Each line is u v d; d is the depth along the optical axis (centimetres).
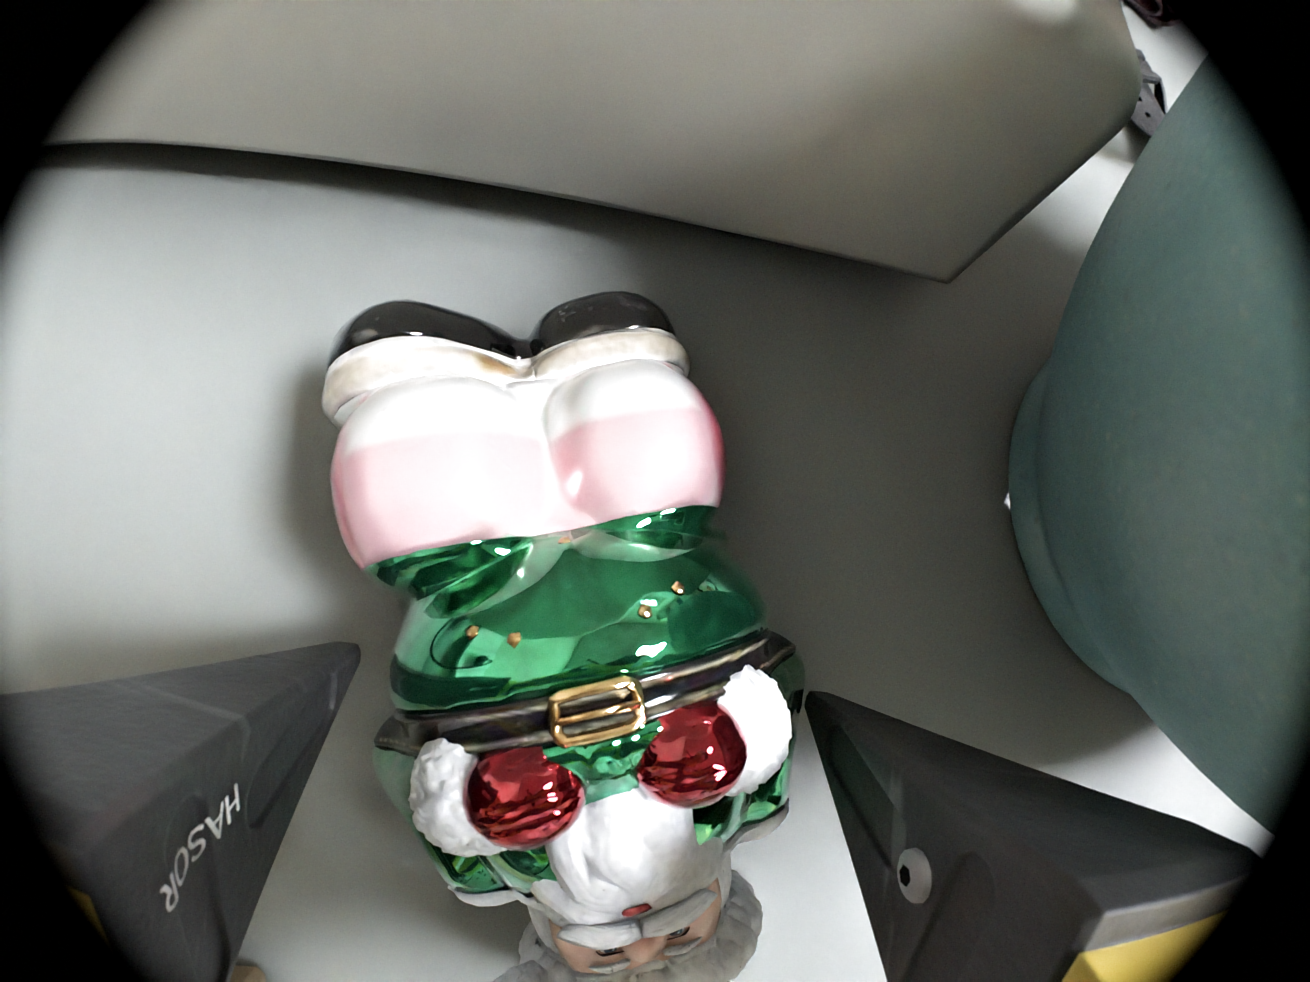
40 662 10.5
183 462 11.6
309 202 13.0
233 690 6.3
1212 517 6.1
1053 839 5.2
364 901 10.6
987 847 5.4
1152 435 6.9
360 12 8.2
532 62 9.0
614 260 13.6
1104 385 8.0
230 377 12.0
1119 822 5.6
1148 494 7.1
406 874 10.8
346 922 10.5
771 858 11.7
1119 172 16.4
